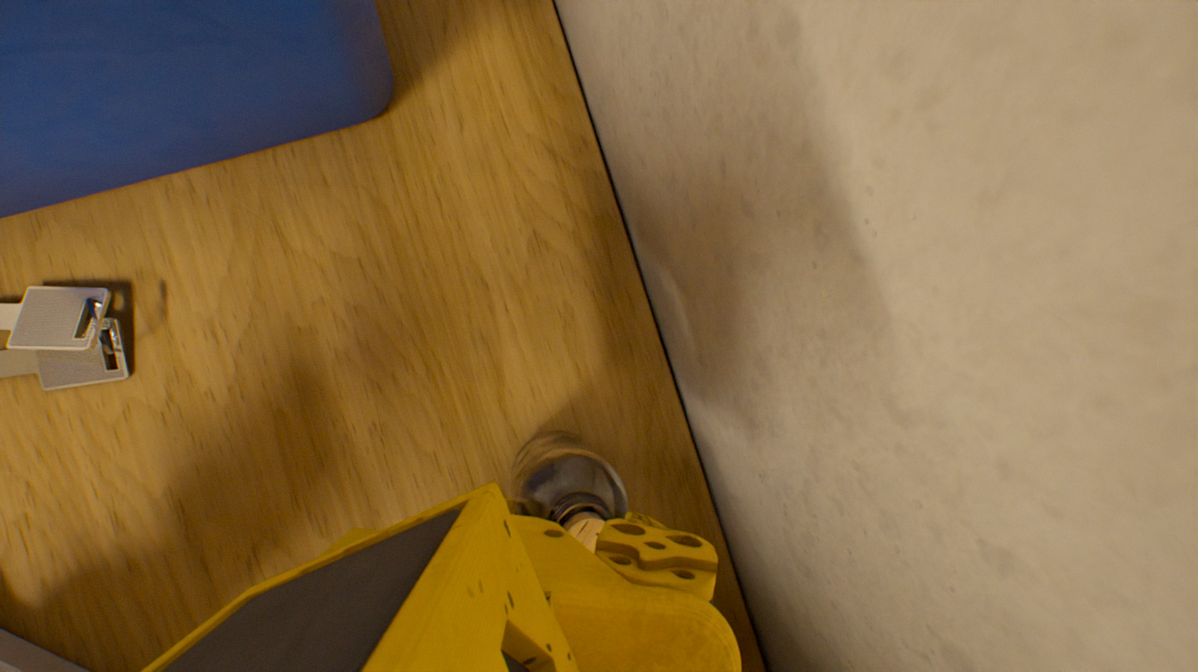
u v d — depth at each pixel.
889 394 0.110
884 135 0.091
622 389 0.237
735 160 0.140
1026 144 0.070
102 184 0.192
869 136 0.094
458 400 0.222
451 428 0.220
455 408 0.221
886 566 0.129
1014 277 0.077
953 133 0.079
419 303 0.222
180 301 0.204
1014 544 0.091
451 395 0.222
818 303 0.124
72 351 0.191
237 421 0.204
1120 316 0.065
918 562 0.117
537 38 0.243
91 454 0.193
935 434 0.101
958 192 0.081
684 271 0.197
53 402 0.192
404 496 0.214
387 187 0.223
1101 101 0.061
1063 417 0.076
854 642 0.157
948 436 0.098
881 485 0.121
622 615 0.062
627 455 0.235
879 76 0.089
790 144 0.116
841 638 0.164
